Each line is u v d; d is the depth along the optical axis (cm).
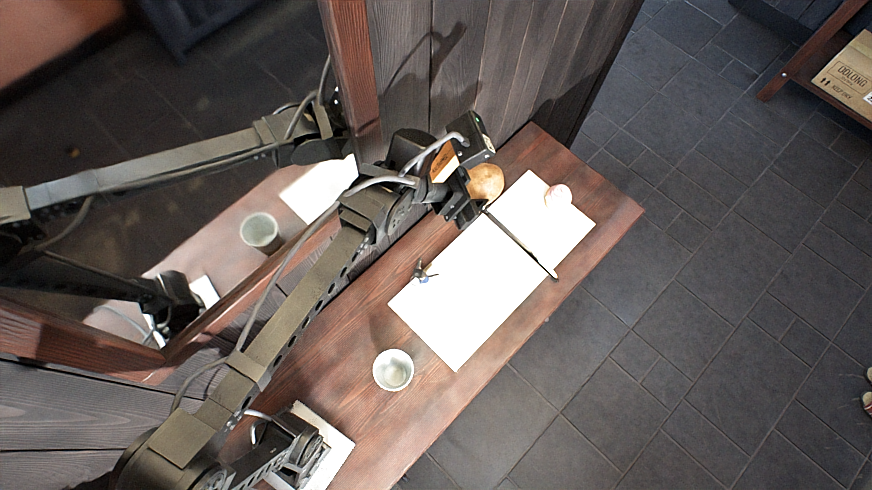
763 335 199.2
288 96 53.8
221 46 43.0
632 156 229.8
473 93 93.1
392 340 109.3
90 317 54.6
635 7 133.0
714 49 253.9
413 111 80.5
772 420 187.1
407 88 74.1
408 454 100.7
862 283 207.6
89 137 39.7
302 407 103.0
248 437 101.7
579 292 205.3
